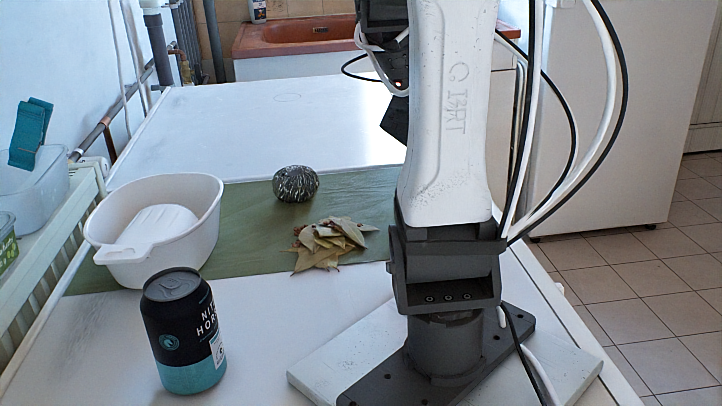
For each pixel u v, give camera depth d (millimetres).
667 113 2031
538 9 317
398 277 427
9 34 813
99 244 574
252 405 470
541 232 2199
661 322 1791
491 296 432
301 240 684
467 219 405
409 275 424
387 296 595
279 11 2345
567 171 464
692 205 2461
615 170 2113
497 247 404
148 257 581
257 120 1132
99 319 582
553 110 1964
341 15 2363
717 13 2615
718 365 1615
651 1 1832
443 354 437
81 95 1059
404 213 408
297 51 1850
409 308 427
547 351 492
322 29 2318
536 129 2029
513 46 518
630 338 1732
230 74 2444
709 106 2837
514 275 618
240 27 2203
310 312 577
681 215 2388
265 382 493
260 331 554
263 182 862
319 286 617
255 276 639
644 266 2068
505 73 2000
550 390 439
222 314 580
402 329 527
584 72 1914
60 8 1002
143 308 444
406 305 426
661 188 2180
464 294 443
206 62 2407
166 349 451
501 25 2023
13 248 571
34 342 554
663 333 1745
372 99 1224
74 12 1065
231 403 473
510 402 443
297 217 758
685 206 2456
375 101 1210
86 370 516
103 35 1214
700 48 1931
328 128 1071
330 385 468
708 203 2470
